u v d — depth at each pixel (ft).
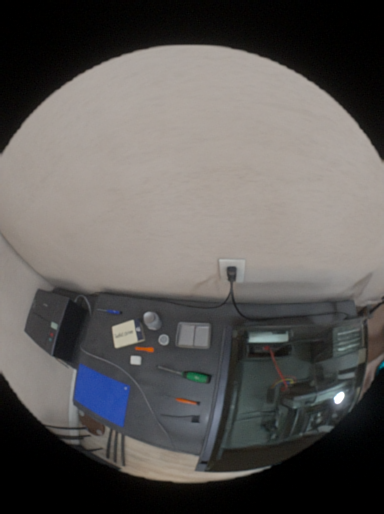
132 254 1.627
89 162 0.834
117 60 0.233
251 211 1.010
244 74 0.341
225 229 1.180
